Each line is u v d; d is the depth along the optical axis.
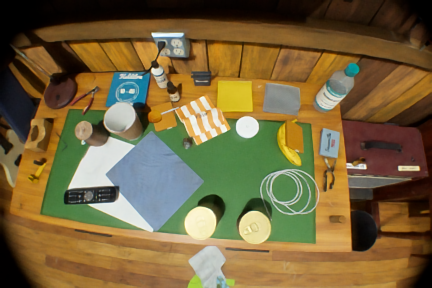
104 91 0.773
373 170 0.818
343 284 1.290
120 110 0.656
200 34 0.605
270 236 0.614
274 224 0.625
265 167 0.680
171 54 0.681
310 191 0.655
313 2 0.514
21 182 0.661
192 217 0.530
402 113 0.999
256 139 0.710
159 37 0.611
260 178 0.669
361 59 0.691
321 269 1.326
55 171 0.674
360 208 1.449
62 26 0.573
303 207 0.640
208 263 1.331
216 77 0.789
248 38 0.607
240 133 0.701
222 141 0.708
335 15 0.543
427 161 0.914
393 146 0.816
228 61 0.776
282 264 1.341
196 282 1.298
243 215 0.534
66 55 0.771
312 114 0.741
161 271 1.327
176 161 0.684
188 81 0.784
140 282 1.302
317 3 0.515
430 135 0.902
